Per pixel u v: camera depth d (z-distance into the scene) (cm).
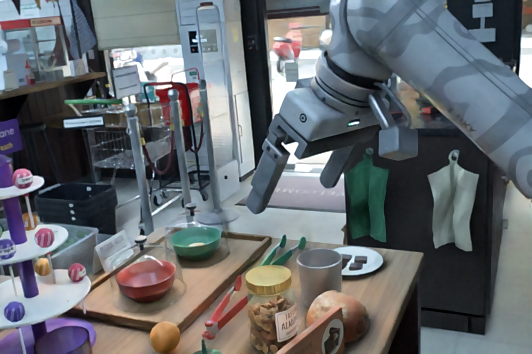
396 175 238.3
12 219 89.3
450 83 44.8
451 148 225.4
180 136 350.3
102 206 334.6
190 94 427.5
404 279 109.7
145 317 103.5
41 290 95.6
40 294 94.2
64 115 483.8
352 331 90.5
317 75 51.7
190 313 100.9
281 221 390.8
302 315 100.5
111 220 346.2
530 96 44.0
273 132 51.9
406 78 47.2
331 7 49.0
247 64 489.1
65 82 451.7
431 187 225.1
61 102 482.2
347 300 92.6
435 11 45.0
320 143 51.9
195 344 94.8
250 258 121.6
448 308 246.3
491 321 253.0
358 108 50.8
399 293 104.8
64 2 552.6
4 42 452.0
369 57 49.1
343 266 114.8
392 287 107.2
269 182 53.7
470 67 44.2
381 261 115.3
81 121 346.8
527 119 43.4
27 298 93.3
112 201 344.1
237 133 473.2
